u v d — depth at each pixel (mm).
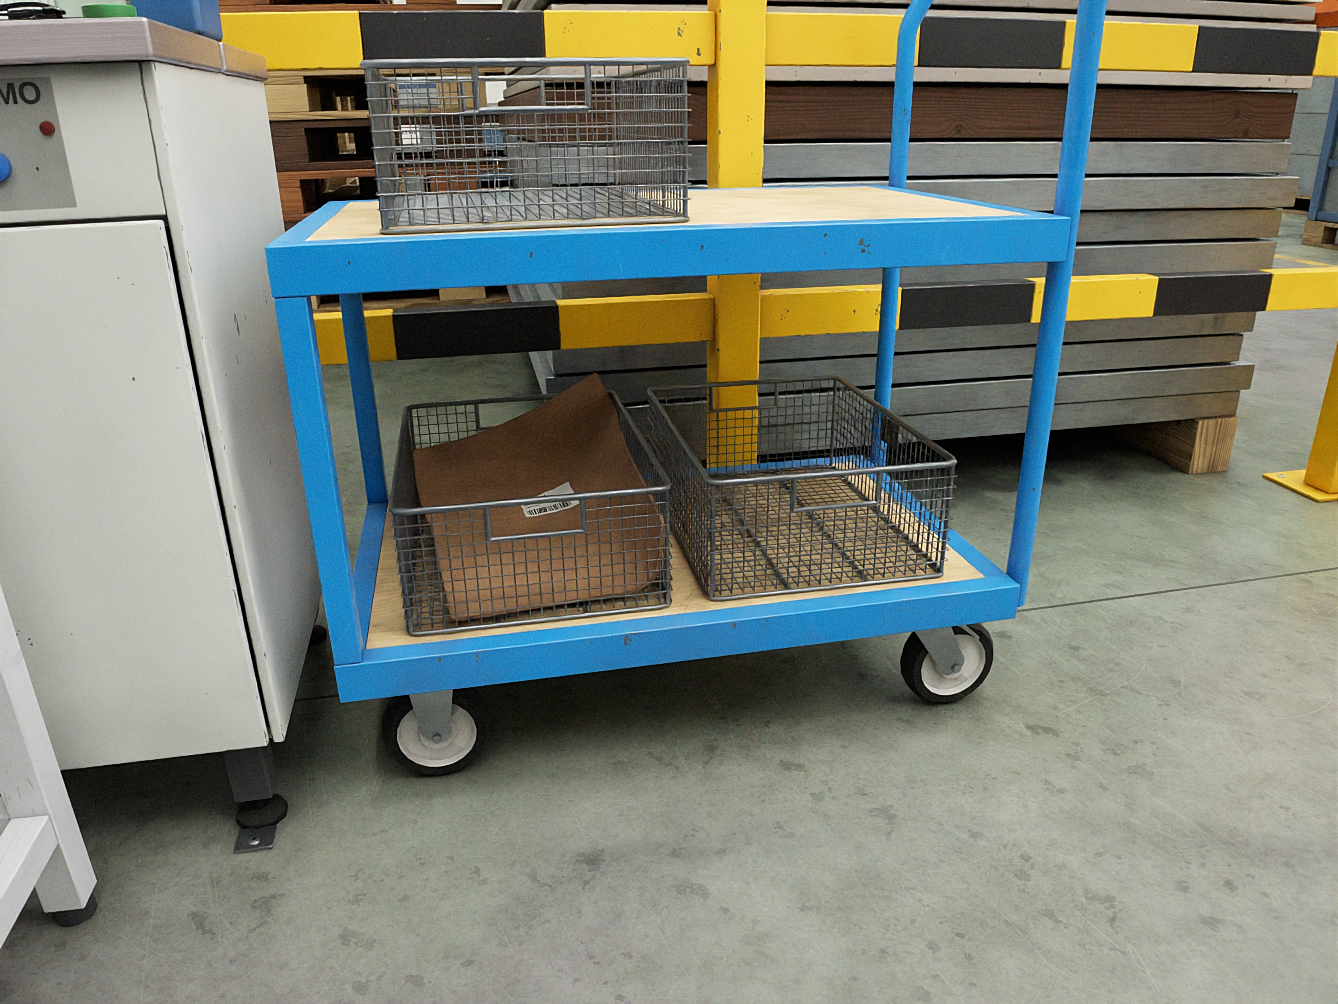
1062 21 1420
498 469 1358
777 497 1385
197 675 920
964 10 1561
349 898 938
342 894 943
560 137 1492
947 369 1788
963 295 1554
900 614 1099
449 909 925
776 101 1541
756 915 915
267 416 1047
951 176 1719
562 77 1208
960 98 1603
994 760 1129
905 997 825
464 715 1094
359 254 830
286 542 1087
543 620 1050
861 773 1112
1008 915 908
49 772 855
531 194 1192
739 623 1057
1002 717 1209
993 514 1817
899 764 1126
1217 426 1973
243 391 946
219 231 902
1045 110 1642
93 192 758
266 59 1220
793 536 1258
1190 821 1023
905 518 1244
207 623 903
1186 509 1829
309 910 923
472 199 1117
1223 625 1414
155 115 748
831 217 962
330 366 2958
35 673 884
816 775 1110
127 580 871
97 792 1086
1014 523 1124
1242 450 2143
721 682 1294
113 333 790
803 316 1509
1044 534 1729
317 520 912
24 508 827
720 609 1077
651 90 1041
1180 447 2020
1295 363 2884
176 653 907
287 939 890
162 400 819
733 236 895
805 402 1746
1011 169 1669
